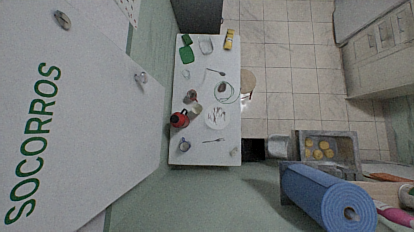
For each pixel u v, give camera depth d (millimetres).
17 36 137
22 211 144
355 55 1733
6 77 130
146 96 413
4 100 130
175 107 1084
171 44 1094
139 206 611
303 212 597
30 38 147
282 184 656
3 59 128
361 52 1664
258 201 679
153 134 470
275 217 558
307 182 517
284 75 1911
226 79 1121
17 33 137
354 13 1701
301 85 1891
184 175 1022
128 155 329
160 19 853
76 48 197
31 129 150
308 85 1891
